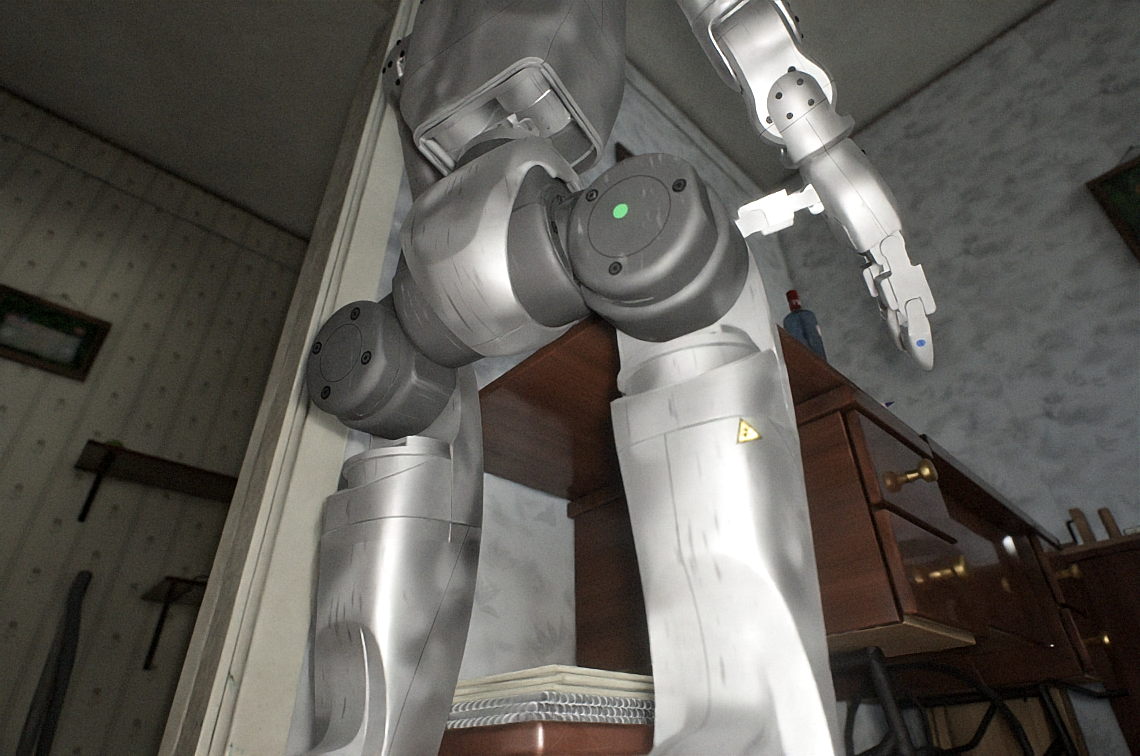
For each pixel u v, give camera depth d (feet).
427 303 1.341
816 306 7.991
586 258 1.128
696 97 8.092
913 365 6.746
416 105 1.686
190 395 7.780
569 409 2.280
